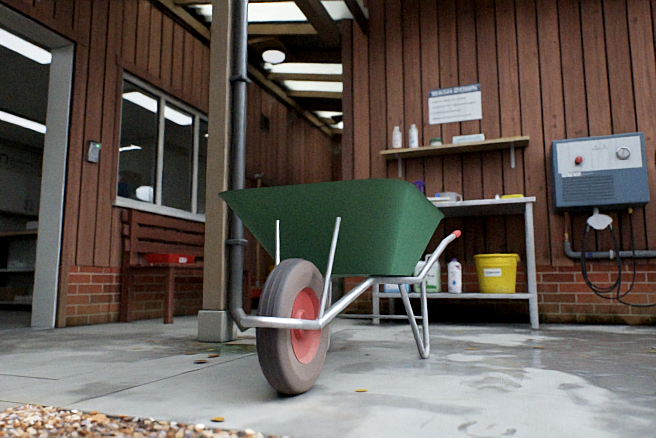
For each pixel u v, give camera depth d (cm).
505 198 335.0
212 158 259.8
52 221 339.4
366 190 133.3
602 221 322.5
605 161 325.8
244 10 268.8
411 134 396.6
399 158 409.9
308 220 146.8
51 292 331.7
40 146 809.7
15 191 754.4
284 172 669.0
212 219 255.2
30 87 566.8
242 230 254.6
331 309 137.4
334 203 139.4
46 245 338.8
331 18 427.1
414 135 395.9
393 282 172.3
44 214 343.1
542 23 382.3
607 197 323.0
